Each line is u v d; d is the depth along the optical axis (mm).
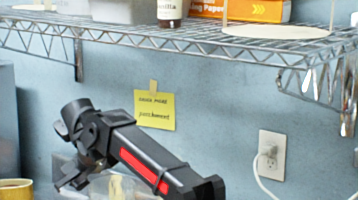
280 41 894
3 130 1663
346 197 1202
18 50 1431
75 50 1607
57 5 1226
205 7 1226
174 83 1419
